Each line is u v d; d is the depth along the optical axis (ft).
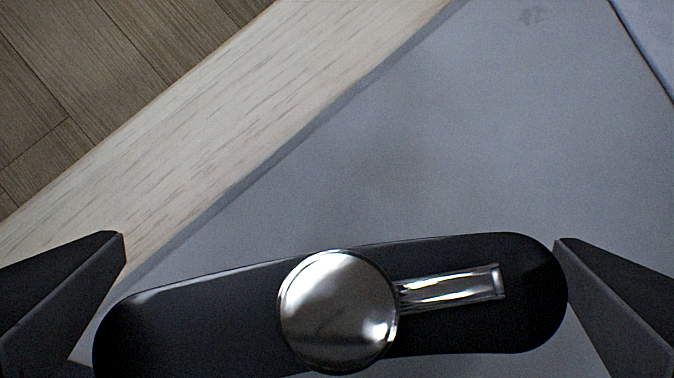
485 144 0.792
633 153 0.793
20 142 3.460
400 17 0.830
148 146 0.798
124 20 3.582
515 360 0.750
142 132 0.800
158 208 0.785
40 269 0.324
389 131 0.793
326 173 0.783
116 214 0.783
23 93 3.505
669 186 0.787
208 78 0.813
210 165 0.795
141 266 0.762
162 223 0.782
